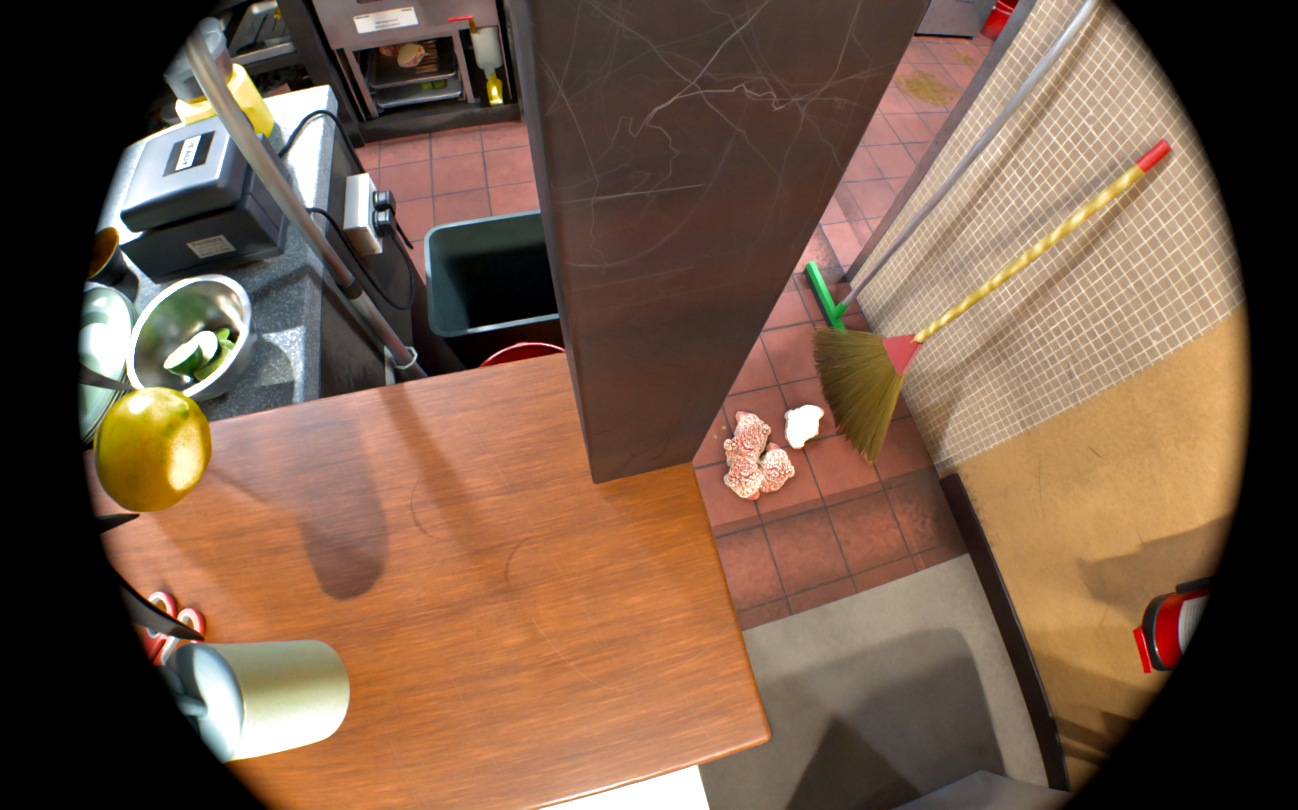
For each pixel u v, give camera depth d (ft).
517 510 1.510
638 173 0.474
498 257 4.102
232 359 1.586
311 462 1.504
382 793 1.157
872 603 4.455
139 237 1.642
